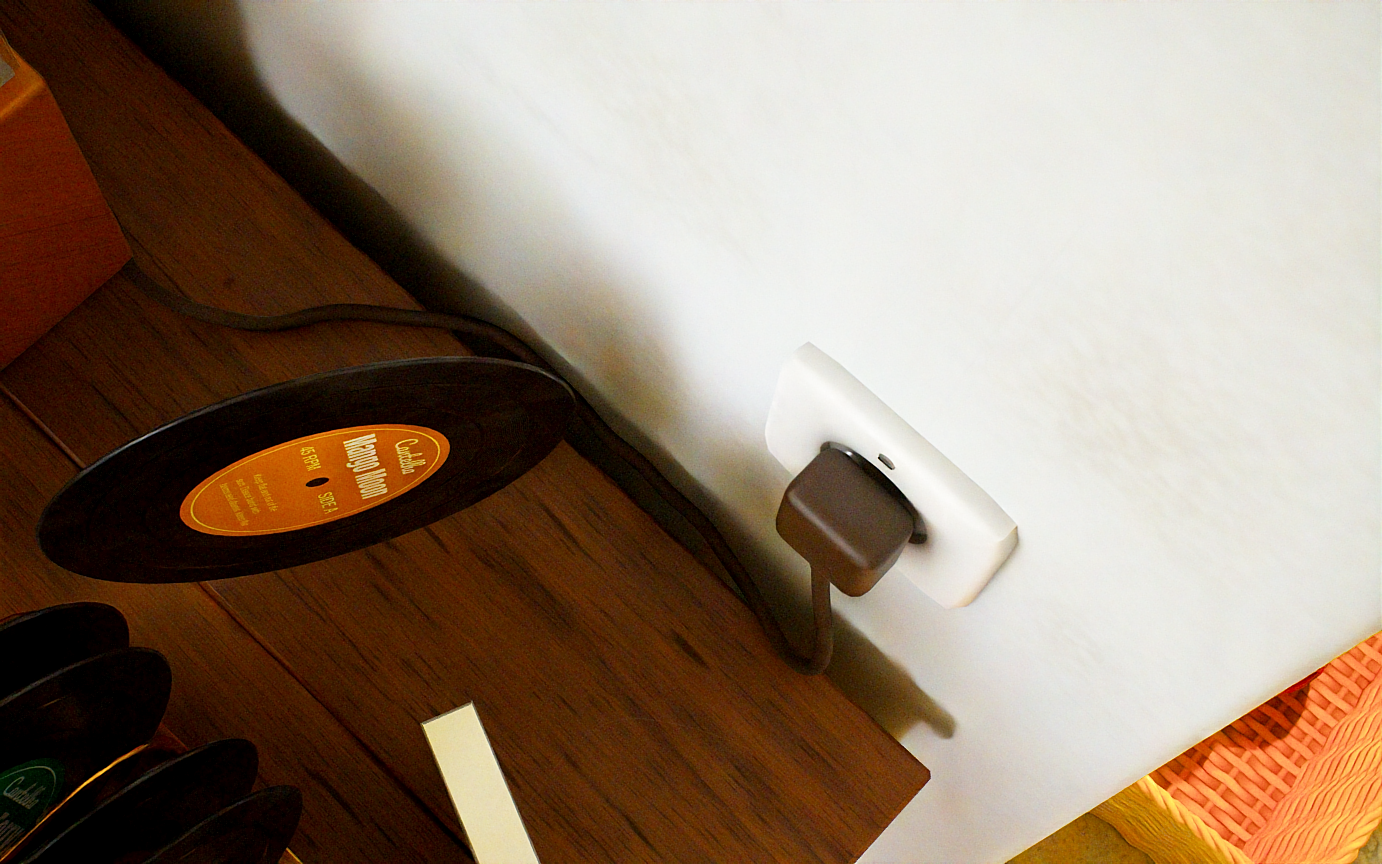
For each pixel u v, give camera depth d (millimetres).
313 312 755
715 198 542
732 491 731
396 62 655
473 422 646
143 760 706
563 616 731
